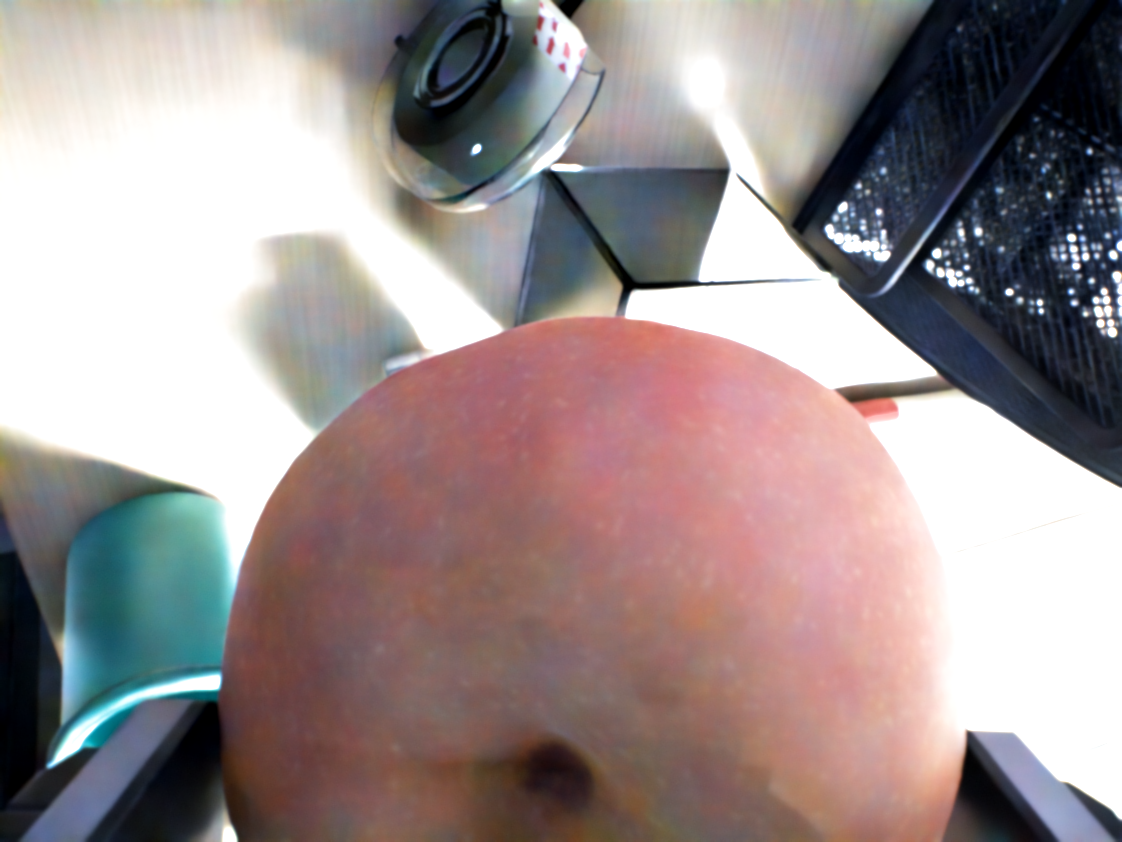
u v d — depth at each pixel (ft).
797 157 1.276
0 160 0.935
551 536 0.258
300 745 0.284
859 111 1.264
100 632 1.090
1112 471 1.156
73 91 0.919
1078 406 1.209
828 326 1.508
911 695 0.268
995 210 1.460
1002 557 2.189
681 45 1.113
